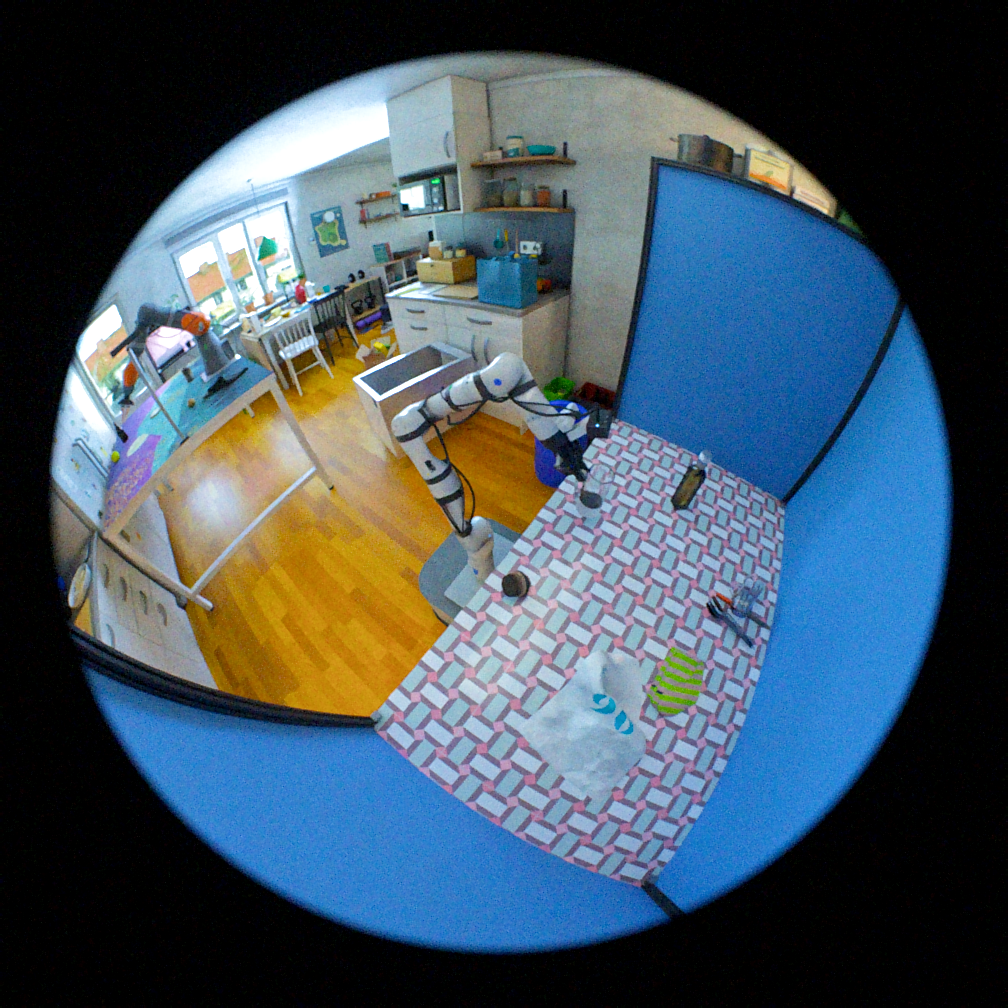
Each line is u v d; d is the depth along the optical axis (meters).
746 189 0.362
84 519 0.676
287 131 0.792
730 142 0.567
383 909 0.098
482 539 1.024
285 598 1.528
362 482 2.038
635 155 0.924
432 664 0.660
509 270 1.414
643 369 0.946
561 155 1.117
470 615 0.731
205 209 1.441
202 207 1.330
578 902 0.207
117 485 0.913
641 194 1.099
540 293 1.755
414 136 1.078
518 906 0.171
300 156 1.407
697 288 0.654
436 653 0.676
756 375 0.704
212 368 1.452
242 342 2.734
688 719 0.537
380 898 0.112
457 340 1.951
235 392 1.240
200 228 1.565
